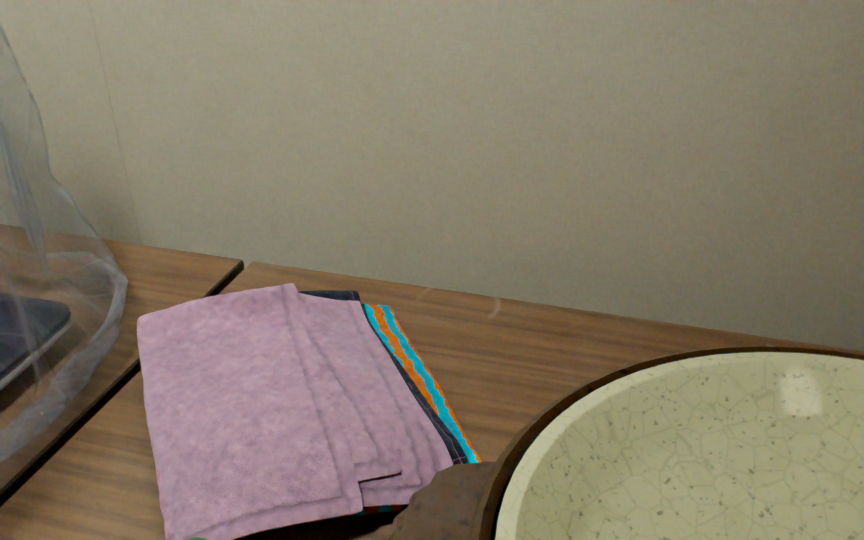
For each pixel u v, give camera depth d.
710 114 0.705
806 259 0.746
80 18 0.833
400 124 0.792
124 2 0.809
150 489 0.572
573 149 0.756
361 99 0.790
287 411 0.559
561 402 0.452
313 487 0.517
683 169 0.736
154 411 0.567
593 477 0.427
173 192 0.911
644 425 0.456
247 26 0.785
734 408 0.473
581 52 0.710
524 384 0.670
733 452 0.461
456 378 0.677
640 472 0.442
